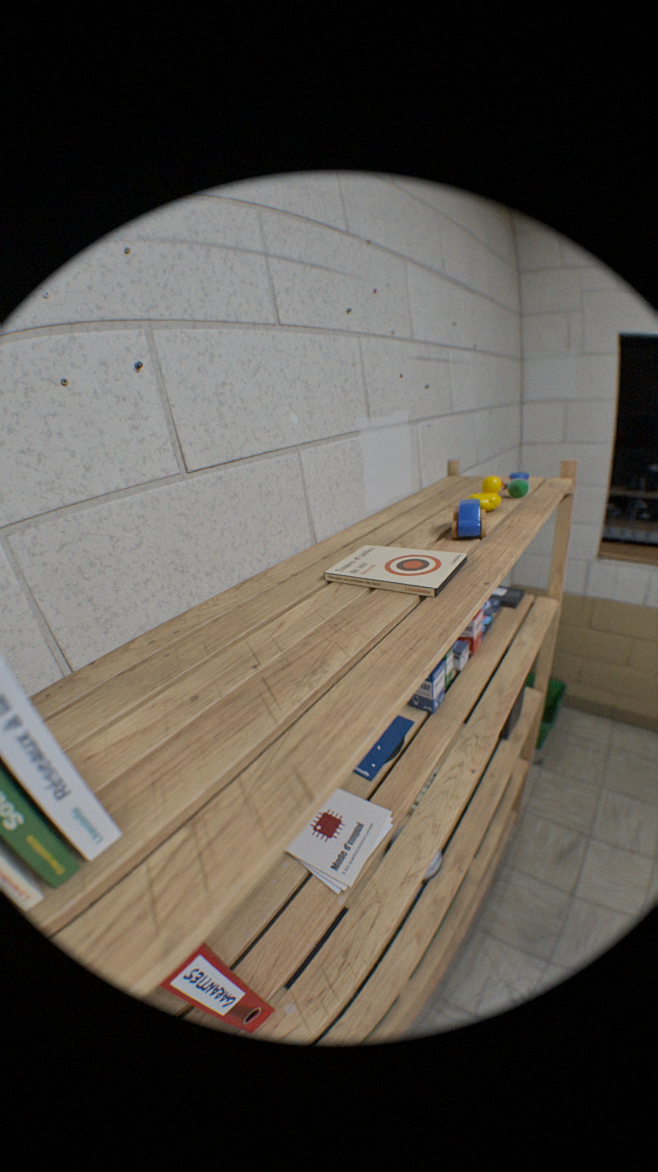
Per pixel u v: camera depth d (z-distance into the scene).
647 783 1.855
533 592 2.282
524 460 1.984
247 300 0.563
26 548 0.408
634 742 2.108
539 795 1.943
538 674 1.393
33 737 0.199
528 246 1.478
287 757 0.305
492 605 1.200
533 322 1.650
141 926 0.197
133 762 0.319
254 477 0.652
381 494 0.976
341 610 0.524
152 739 0.342
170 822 0.264
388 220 0.783
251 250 0.543
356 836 0.623
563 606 2.202
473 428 1.394
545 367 1.716
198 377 0.532
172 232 0.438
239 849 0.239
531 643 1.041
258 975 0.455
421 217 0.884
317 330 0.698
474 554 0.628
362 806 0.672
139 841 0.250
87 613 0.479
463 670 0.983
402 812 0.660
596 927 1.310
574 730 2.282
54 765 0.211
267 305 0.595
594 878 1.505
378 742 0.807
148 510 0.519
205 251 0.486
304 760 0.300
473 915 1.488
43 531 0.419
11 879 0.191
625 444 6.648
